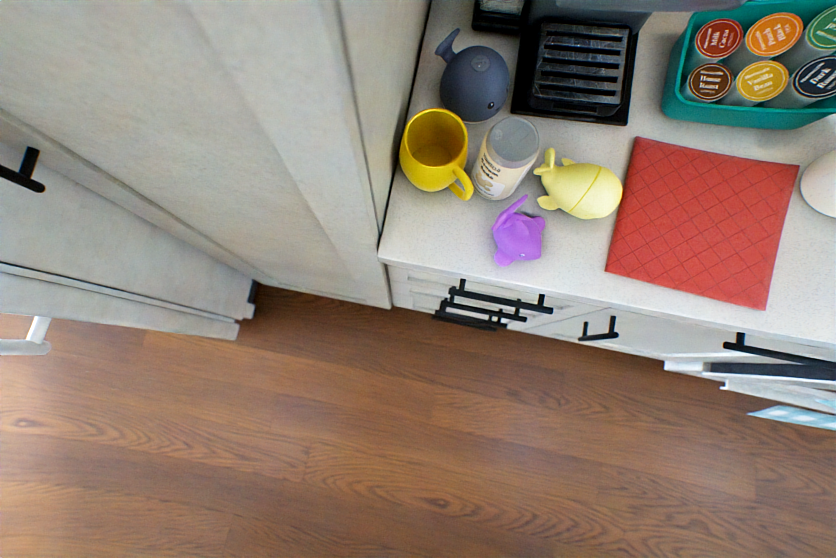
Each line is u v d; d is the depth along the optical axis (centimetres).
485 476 146.2
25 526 145.7
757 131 66.1
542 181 62.3
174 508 145.6
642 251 63.0
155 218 77.7
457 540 143.4
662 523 143.8
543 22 64.8
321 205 51.3
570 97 63.1
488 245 64.0
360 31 29.4
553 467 146.4
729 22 63.3
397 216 64.8
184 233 85.9
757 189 64.2
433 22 69.4
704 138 66.1
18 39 33.2
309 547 143.4
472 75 60.1
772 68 62.3
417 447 147.7
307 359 152.3
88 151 52.7
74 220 69.9
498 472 146.3
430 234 64.4
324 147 36.3
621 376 150.6
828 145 65.6
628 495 145.0
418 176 59.2
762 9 63.9
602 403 149.4
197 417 149.8
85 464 147.9
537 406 149.4
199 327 116.4
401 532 143.8
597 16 64.3
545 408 149.2
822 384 97.9
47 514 146.0
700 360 124.8
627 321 95.0
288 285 138.6
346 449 147.8
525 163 53.8
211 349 153.1
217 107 35.3
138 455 148.1
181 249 100.5
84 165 55.8
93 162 56.4
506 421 148.7
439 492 145.5
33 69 36.7
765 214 63.7
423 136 64.1
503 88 61.8
